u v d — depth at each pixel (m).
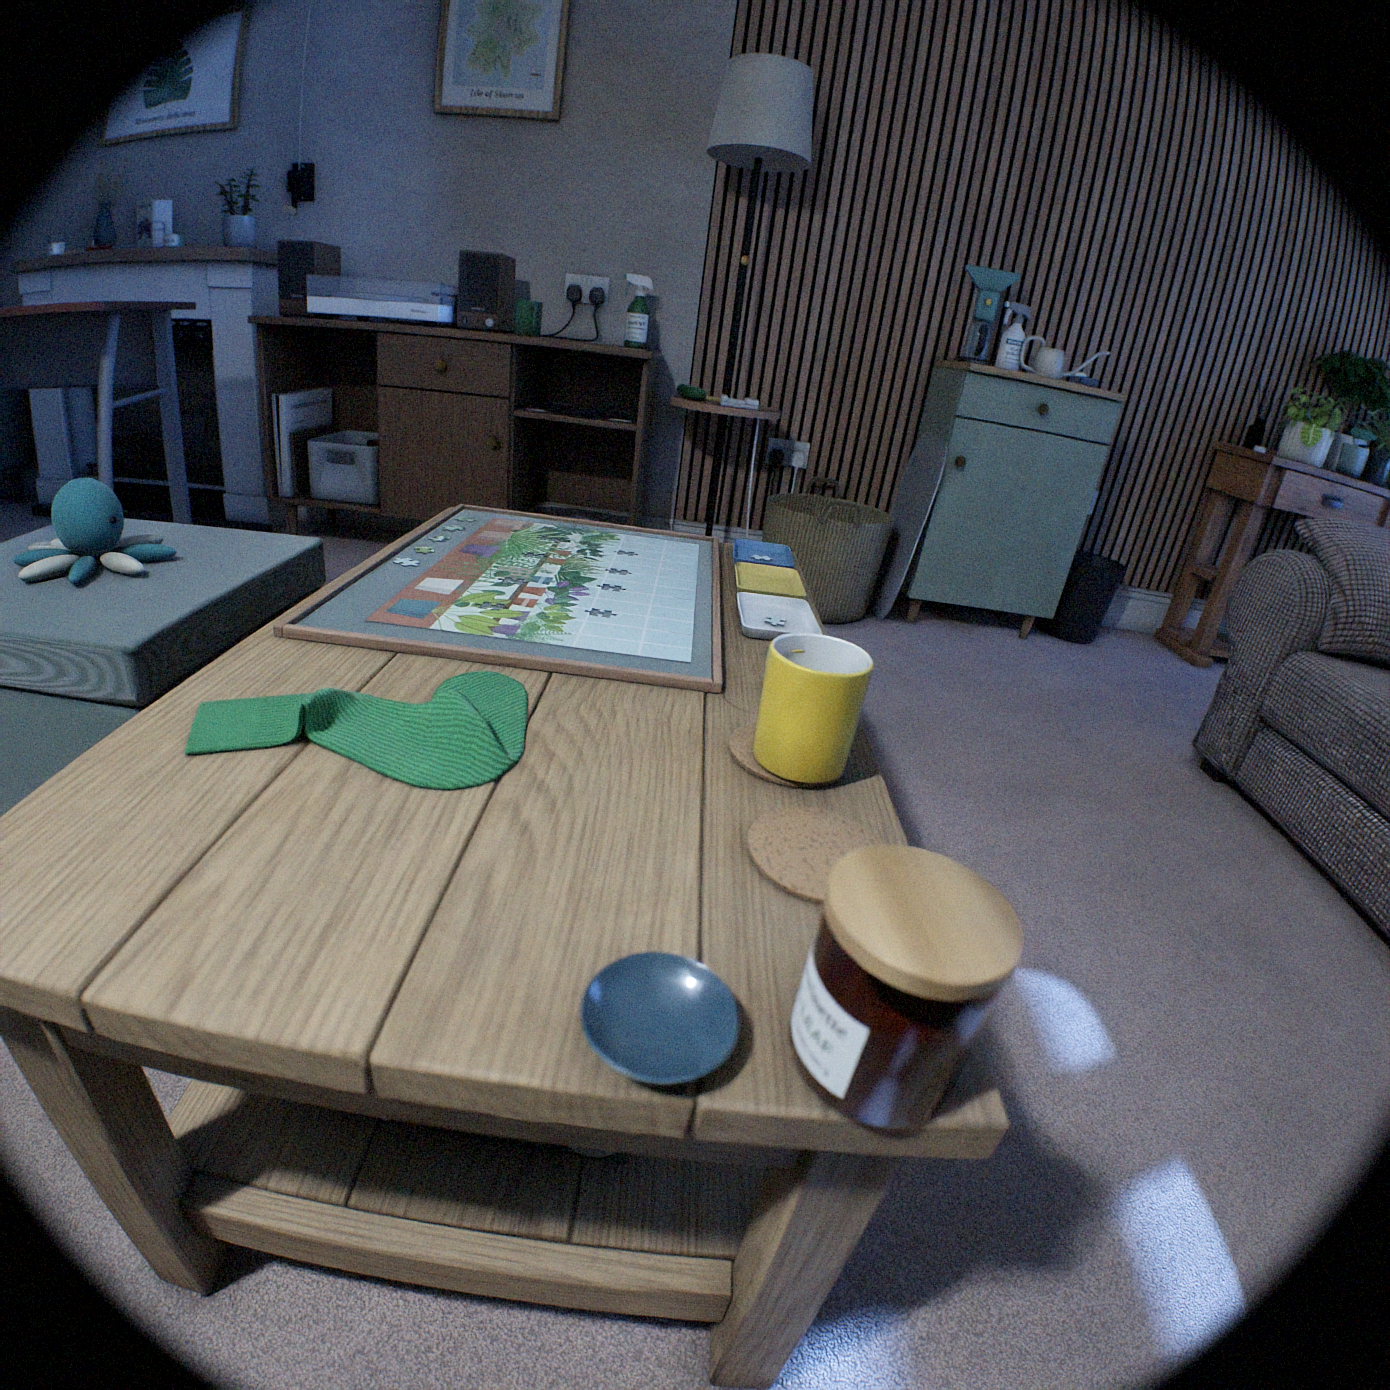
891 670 2.013
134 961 0.329
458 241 2.216
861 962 0.279
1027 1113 0.812
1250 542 2.259
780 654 0.566
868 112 2.023
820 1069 0.312
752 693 0.699
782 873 0.453
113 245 2.048
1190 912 1.188
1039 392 2.024
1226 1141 0.782
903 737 1.653
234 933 0.357
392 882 0.410
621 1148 0.380
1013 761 1.615
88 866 0.379
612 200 2.154
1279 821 1.407
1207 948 1.106
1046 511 2.177
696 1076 0.306
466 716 0.531
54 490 2.372
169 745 0.496
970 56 1.919
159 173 2.098
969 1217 0.693
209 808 0.442
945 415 2.154
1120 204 2.078
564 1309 0.580
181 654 0.783
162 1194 0.469
